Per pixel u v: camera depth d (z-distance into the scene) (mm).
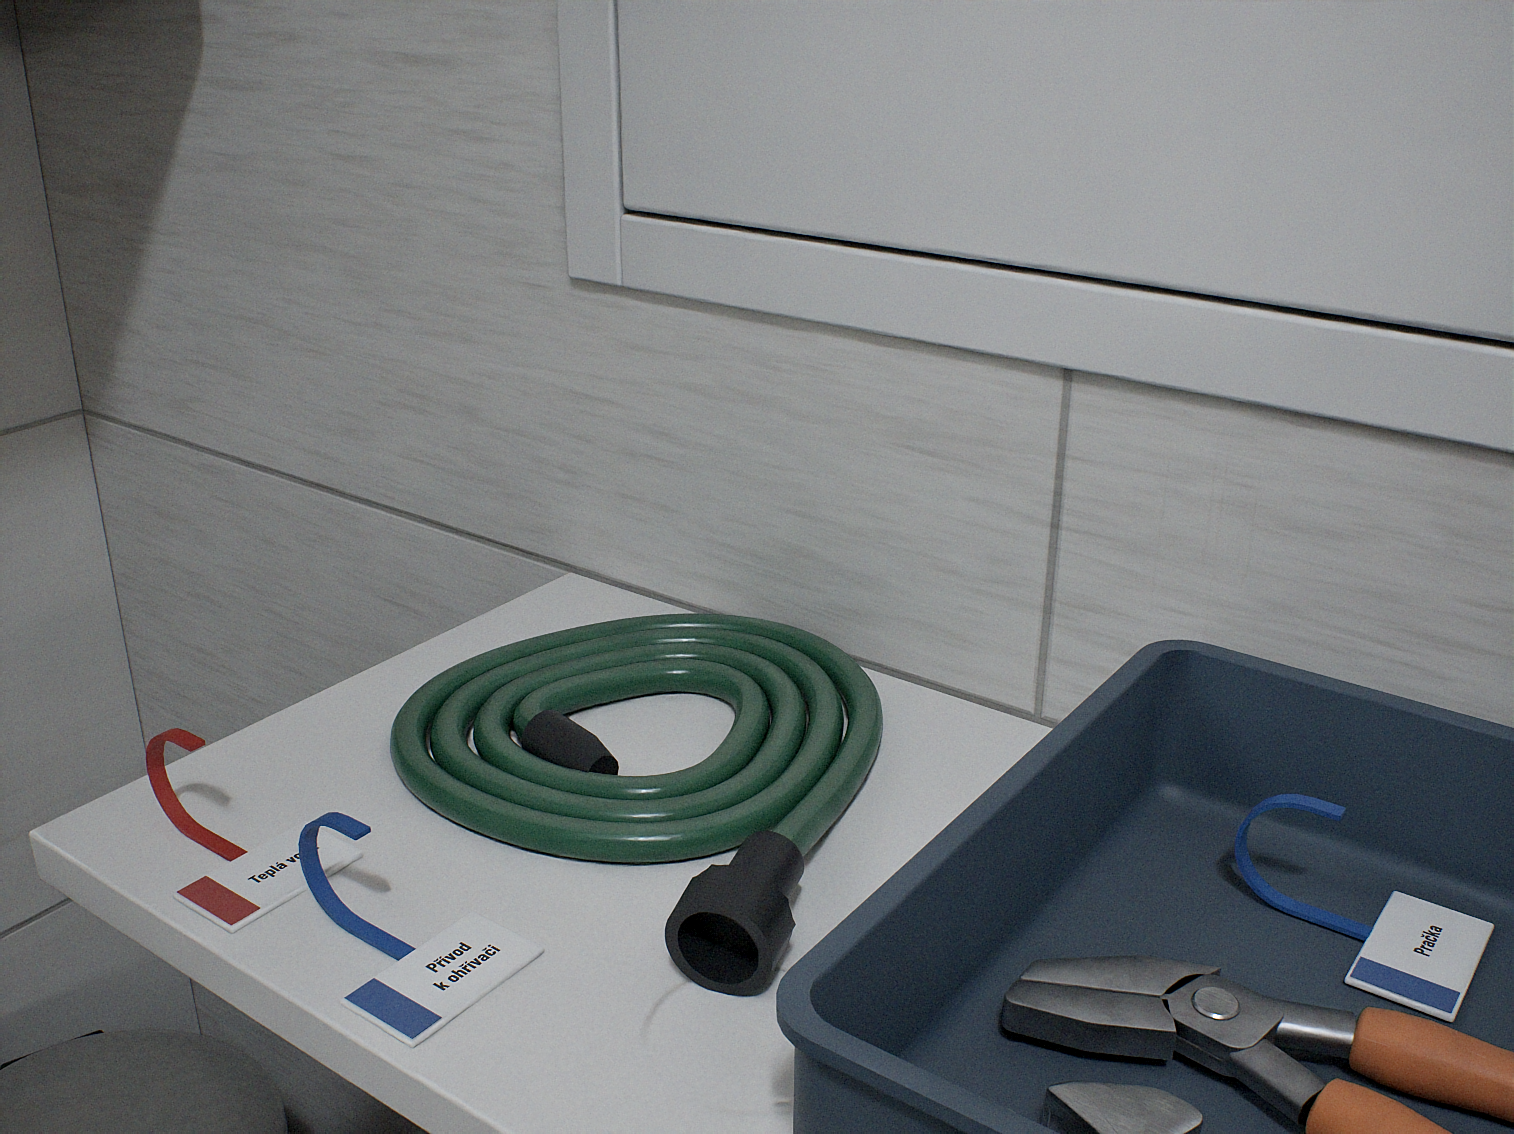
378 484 703
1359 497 431
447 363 646
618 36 529
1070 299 460
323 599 761
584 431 610
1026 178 455
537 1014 382
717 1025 379
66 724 884
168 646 873
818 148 495
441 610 705
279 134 663
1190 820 461
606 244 565
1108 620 494
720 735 514
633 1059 367
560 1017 381
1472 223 385
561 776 467
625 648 554
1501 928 410
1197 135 420
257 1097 811
